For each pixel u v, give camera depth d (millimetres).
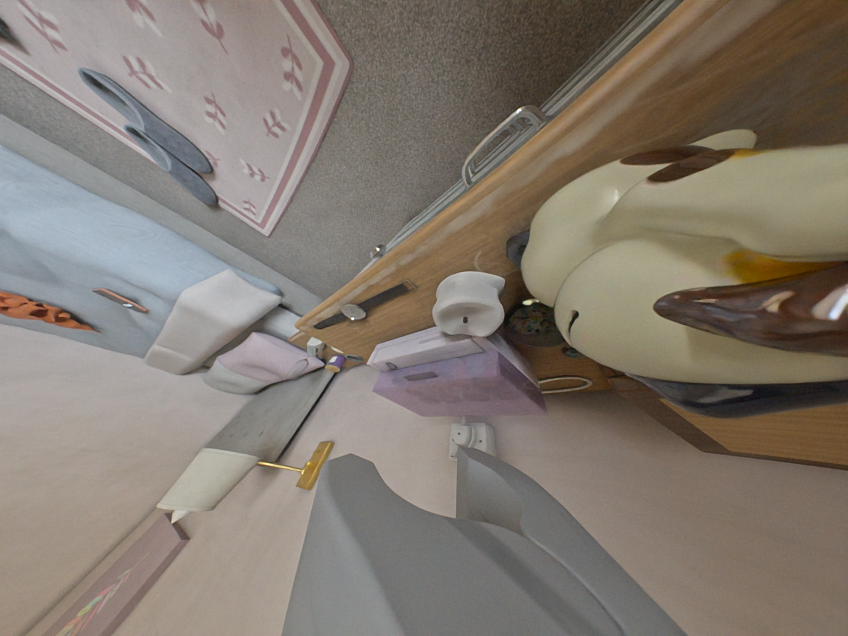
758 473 292
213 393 1992
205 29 777
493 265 241
